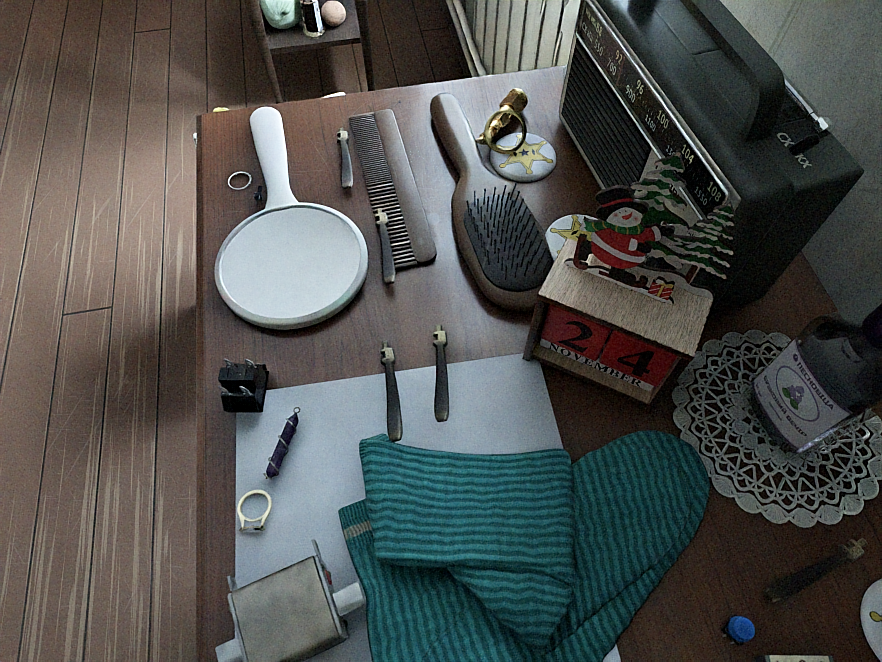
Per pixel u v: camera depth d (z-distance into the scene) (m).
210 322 0.450
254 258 0.467
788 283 0.468
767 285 0.437
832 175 0.341
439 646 0.336
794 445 0.378
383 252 0.474
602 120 0.466
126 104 1.846
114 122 1.807
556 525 0.357
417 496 0.372
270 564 0.365
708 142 0.359
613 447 0.394
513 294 0.442
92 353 1.423
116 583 1.174
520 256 0.453
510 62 1.438
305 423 0.410
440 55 1.962
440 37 2.008
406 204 0.502
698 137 0.365
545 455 0.388
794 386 0.358
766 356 0.434
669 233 0.321
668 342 0.349
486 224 0.468
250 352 0.438
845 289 0.545
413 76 1.911
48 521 1.232
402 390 0.422
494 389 0.423
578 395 0.421
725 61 0.390
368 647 0.343
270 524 0.377
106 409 1.353
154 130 1.791
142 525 1.228
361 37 1.604
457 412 0.414
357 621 0.350
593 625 0.345
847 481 0.390
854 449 0.399
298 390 0.422
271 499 0.383
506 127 0.552
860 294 0.529
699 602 0.356
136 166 1.719
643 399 0.405
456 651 0.335
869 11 0.473
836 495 0.385
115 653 1.114
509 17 1.357
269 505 0.379
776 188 0.337
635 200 0.316
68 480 1.274
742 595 0.358
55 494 1.259
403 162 0.525
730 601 0.356
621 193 0.315
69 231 1.603
